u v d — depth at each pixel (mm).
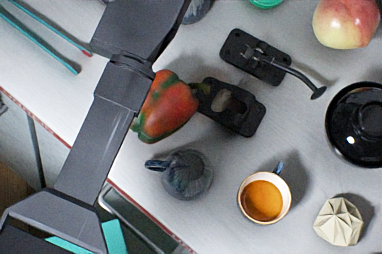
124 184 1382
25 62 1408
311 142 1418
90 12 1433
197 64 1430
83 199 1016
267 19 1454
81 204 1012
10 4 1426
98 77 1413
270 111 1423
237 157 1404
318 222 1378
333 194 1404
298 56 1445
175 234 1377
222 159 1401
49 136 1575
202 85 1362
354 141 1331
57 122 1393
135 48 1035
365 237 1394
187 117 1355
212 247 1373
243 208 1360
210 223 1380
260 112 1416
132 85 1035
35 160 1856
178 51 1431
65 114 1397
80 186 1018
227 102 1421
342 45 1409
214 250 1372
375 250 1391
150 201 1380
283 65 1418
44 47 1403
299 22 1457
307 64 1444
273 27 1452
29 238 1006
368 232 1396
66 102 1401
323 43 1421
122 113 1033
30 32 1419
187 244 1374
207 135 1407
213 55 1435
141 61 1032
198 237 1374
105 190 1502
